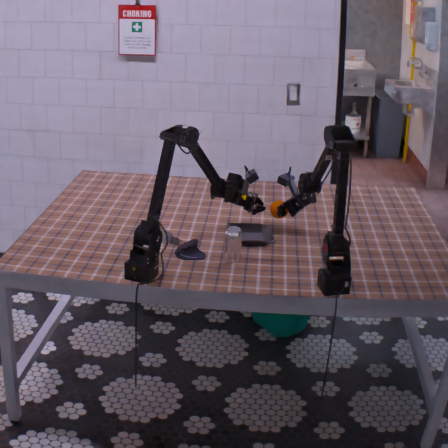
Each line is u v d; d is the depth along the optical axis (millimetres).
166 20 3505
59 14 3608
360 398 2649
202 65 3512
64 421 2569
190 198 3170
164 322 3419
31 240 2660
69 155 3745
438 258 2397
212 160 3595
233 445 2399
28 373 2923
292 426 2498
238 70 3481
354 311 2148
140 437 2469
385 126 6354
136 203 3103
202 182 3408
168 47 3529
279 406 2648
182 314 3503
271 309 2207
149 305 3608
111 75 3615
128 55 3577
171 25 3505
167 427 2535
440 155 5385
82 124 3697
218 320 3431
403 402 2573
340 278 2154
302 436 2423
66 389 2805
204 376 2910
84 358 3067
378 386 2725
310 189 2541
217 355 3088
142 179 3458
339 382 2793
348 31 6921
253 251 2553
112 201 3129
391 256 2449
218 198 3167
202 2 3452
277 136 3504
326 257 2190
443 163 5391
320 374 2873
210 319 3443
